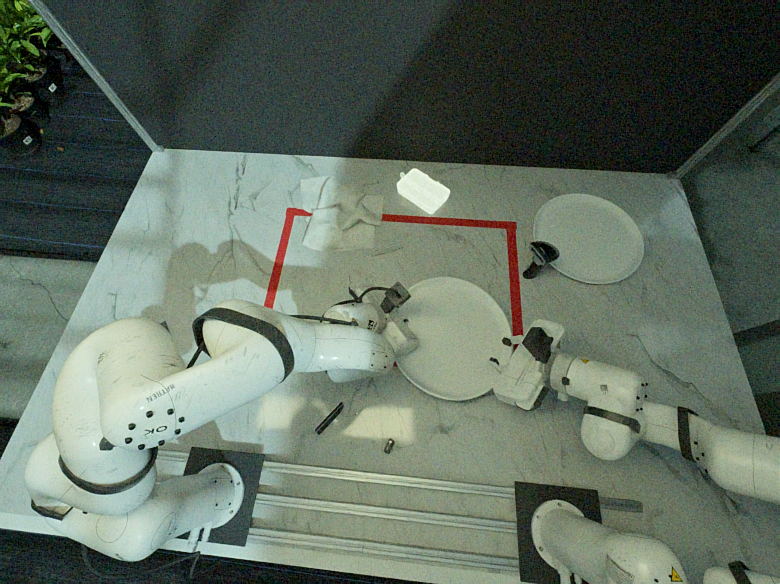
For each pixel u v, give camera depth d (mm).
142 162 2229
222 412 395
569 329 931
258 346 398
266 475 805
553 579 690
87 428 388
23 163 2254
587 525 595
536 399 637
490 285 991
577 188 1128
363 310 687
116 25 871
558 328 700
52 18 863
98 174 2196
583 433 589
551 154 1114
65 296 1841
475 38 821
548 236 1042
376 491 785
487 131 1056
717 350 897
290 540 734
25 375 1669
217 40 882
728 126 948
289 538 739
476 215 1094
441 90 949
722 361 885
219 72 962
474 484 768
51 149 2301
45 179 2191
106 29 883
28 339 1745
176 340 948
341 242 1064
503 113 995
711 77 852
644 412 609
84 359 396
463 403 859
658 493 769
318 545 729
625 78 873
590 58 838
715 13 733
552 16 766
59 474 434
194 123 1135
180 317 976
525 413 846
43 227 2034
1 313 1810
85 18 863
